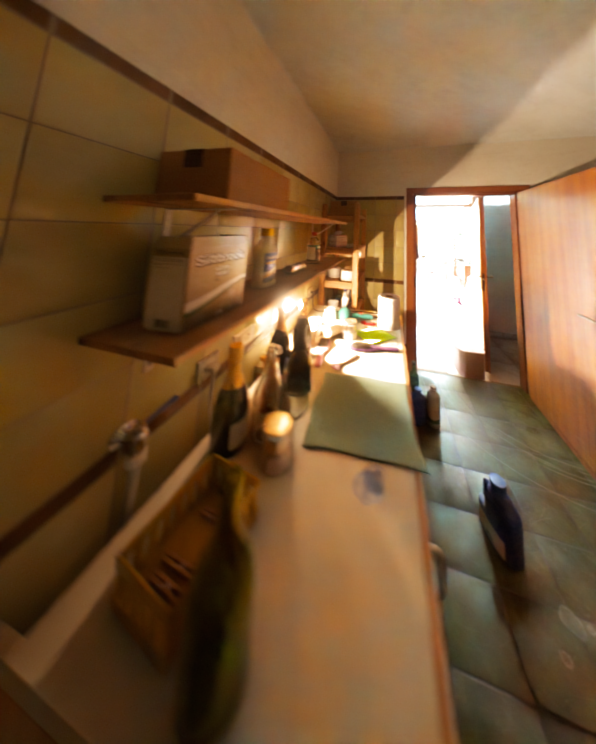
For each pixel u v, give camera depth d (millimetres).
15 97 321
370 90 1291
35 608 344
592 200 1131
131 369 471
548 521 951
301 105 1358
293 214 728
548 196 1464
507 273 2693
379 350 1030
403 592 342
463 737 540
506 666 630
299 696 264
